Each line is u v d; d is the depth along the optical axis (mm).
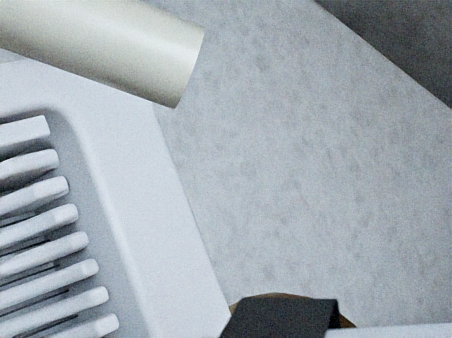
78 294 219
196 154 313
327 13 371
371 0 393
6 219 235
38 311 221
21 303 232
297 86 350
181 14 325
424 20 396
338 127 357
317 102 354
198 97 319
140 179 230
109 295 229
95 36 104
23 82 218
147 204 230
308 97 352
